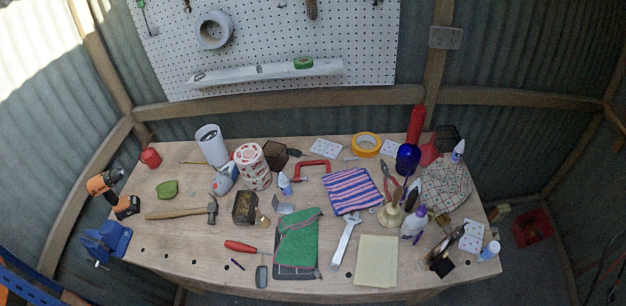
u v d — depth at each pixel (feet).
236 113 3.453
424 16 2.292
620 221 1.742
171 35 2.217
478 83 2.806
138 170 3.128
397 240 2.076
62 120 2.009
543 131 3.207
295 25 2.172
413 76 2.868
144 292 3.187
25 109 1.360
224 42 2.114
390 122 3.444
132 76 2.961
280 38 2.277
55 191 1.848
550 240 3.861
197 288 4.012
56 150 1.906
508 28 2.157
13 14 0.831
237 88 2.731
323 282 1.906
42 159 1.661
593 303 1.779
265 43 2.319
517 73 2.579
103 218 2.675
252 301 4.177
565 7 1.626
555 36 1.996
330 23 2.141
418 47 2.578
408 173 2.294
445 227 2.114
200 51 2.378
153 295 3.405
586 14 1.540
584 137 3.025
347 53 2.361
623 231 1.006
